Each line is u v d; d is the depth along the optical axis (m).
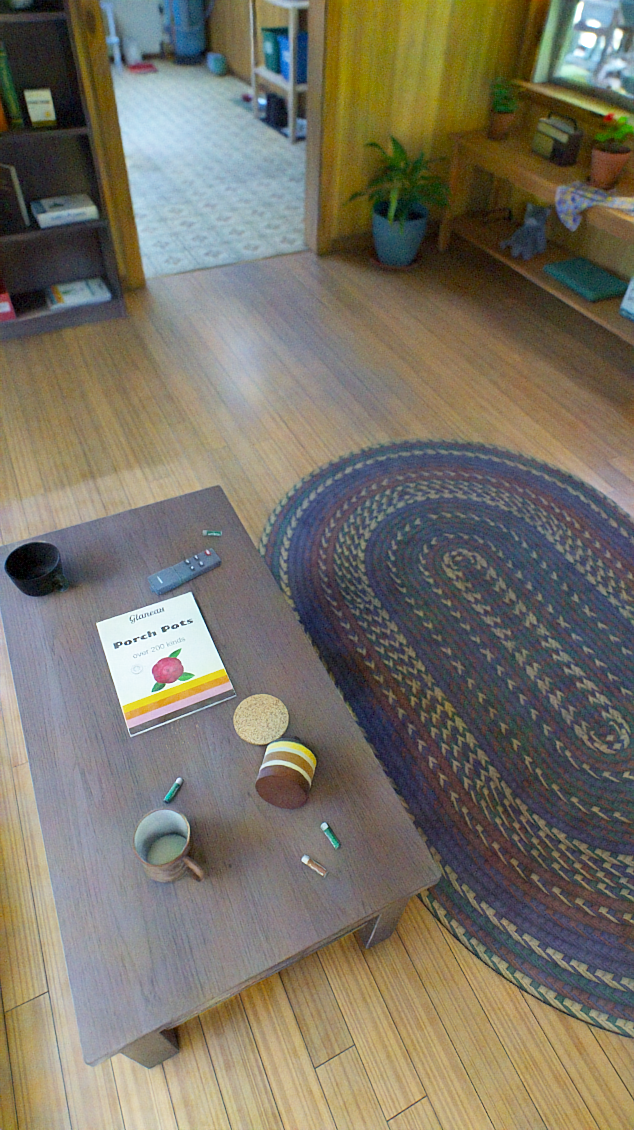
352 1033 1.201
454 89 3.254
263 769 1.020
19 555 1.343
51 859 0.995
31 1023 1.202
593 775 1.542
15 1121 1.110
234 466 2.311
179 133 5.065
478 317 3.098
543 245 3.166
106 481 2.245
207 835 1.023
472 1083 1.155
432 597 1.906
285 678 1.221
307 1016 1.217
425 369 2.775
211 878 0.980
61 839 1.015
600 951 1.292
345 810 1.053
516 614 1.868
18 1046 1.179
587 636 1.820
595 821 1.467
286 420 2.505
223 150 4.791
